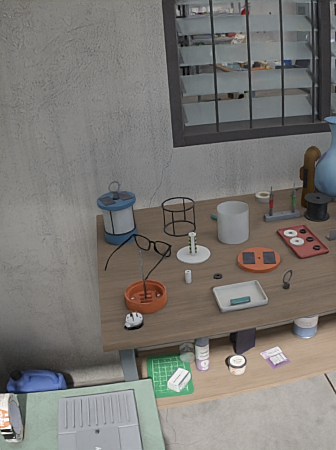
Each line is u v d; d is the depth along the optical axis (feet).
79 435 2.727
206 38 22.836
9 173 4.990
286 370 5.633
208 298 3.740
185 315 3.564
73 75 4.643
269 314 3.486
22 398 3.227
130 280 4.056
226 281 3.936
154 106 4.954
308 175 4.885
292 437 5.345
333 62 22.264
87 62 4.608
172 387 5.470
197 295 3.789
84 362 6.407
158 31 4.588
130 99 4.873
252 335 5.982
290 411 5.755
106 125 4.955
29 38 4.372
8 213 5.200
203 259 4.258
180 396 5.402
